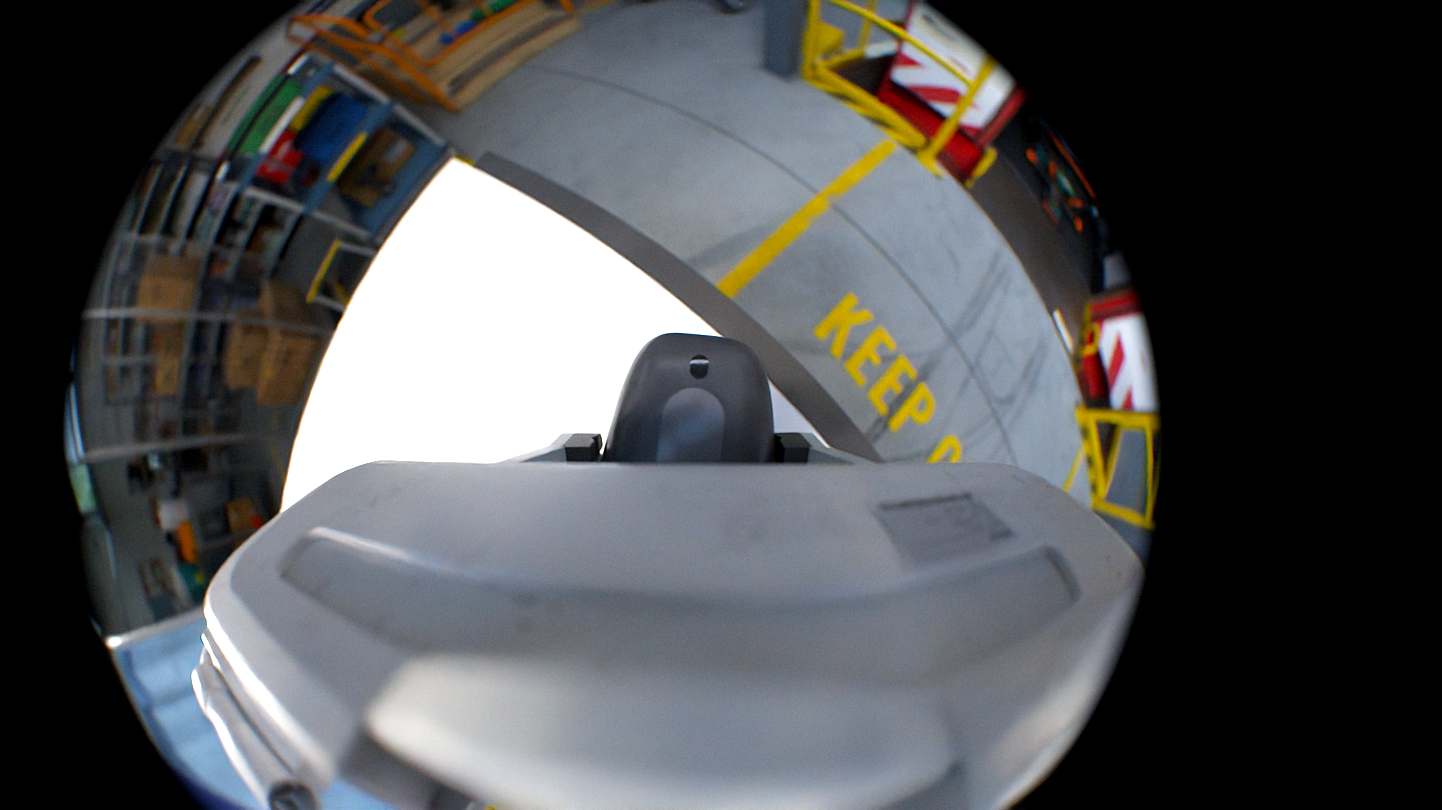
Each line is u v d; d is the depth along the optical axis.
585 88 0.920
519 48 0.851
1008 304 0.574
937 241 0.659
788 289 0.857
